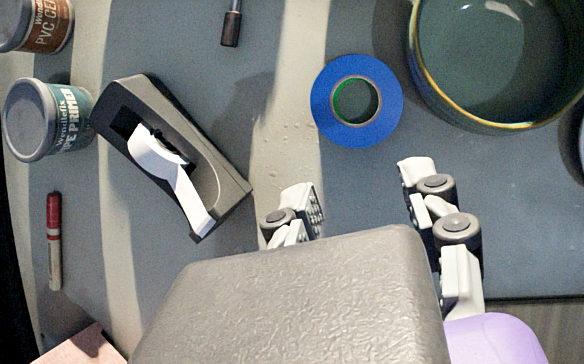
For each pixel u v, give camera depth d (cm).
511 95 25.3
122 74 36.1
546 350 27.5
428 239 10.1
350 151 31.0
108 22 35.6
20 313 185.8
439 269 9.9
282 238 11.7
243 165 33.8
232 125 33.5
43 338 48.5
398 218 30.8
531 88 24.6
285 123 32.1
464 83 26.3
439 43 26.2
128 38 35.2
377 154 30.4
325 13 29.5
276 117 32.2
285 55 31.1
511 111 25.2
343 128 28.9
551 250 27.4
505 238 28.4
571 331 26.7
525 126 19.9
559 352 27.2
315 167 32.0
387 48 28.7
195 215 28.9
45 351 49.0
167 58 34.3
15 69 41.0
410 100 28.9
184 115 33.1
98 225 40.3
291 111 31.8
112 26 35.6
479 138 27.8
